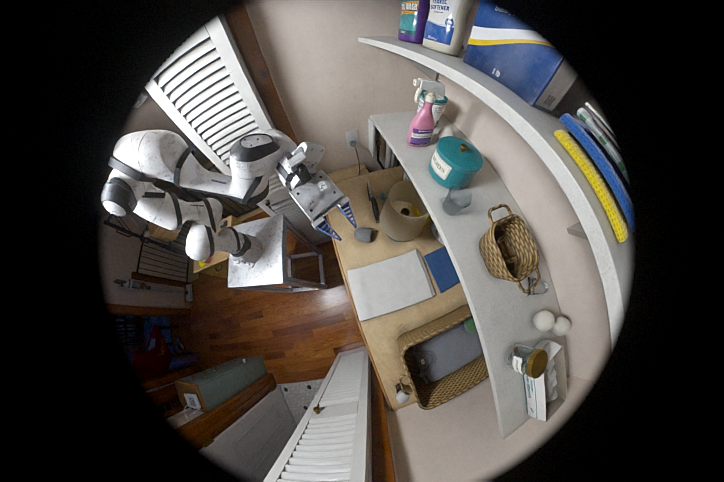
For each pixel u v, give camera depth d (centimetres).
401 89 55.5
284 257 77.4
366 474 16.4
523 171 34.4
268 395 99.1
